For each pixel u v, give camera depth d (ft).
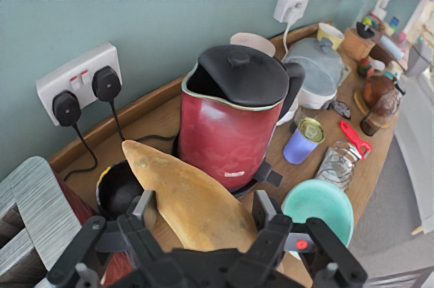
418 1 5.851
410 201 5.090
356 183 1.571
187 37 1.496
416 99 4.592
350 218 1.169
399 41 4.742
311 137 1.340
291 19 1.952
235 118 0.857
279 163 1.559
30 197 0.556
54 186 0.603
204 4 1.343
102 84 1.024
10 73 0.657
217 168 1.116
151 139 1.503
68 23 0.765
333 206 1.291
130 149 0.574
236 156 1.039
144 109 1.547
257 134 0.950
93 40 0.960
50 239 0.508
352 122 1.939
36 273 0.558
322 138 1.351
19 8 0.498
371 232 4.420
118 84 1.114
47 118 1.032
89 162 1.331
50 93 0.855
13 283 0.441
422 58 8.029
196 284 0.246
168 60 1.540
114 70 1.088
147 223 0.431
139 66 1.374
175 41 1.443
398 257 4.062
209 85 1.220
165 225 1.220
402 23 7.326
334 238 0.326
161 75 1.604
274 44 2.266
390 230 4.491
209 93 1.292
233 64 0.815
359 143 1.771
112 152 1.401
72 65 0.905
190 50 1.629
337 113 1.959
